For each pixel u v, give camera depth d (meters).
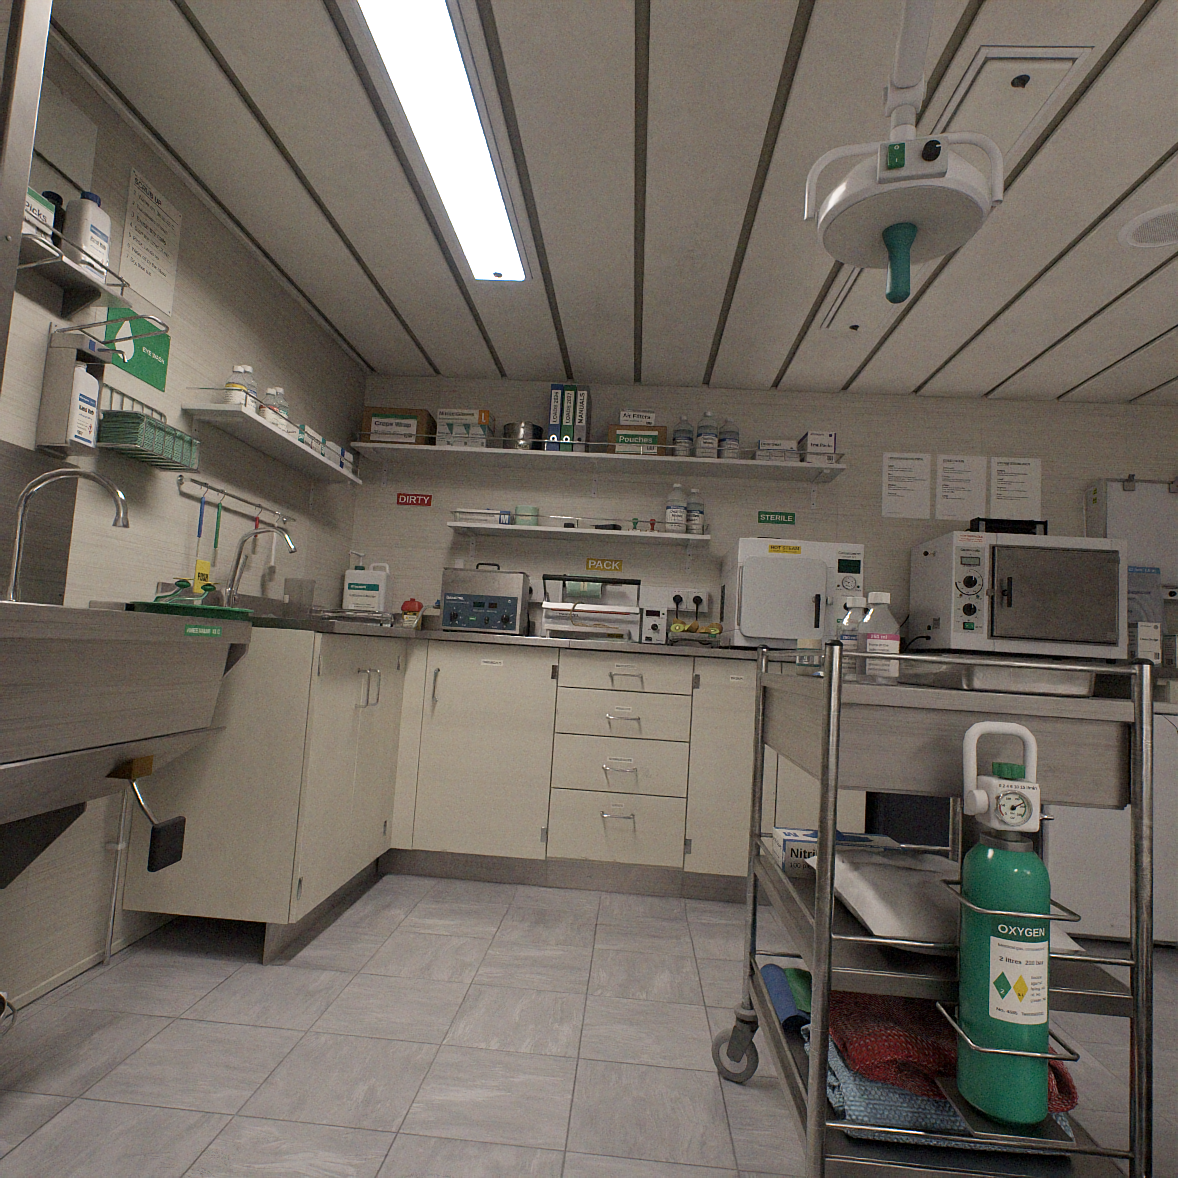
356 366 3.393
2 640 1.043
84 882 1.861
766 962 2.195
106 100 1.773
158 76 1.685
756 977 1.555
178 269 2.088
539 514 3.412
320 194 2.098
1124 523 3.131
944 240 1.105
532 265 2.415
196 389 2.143
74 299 1.684
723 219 2.096
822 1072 1.000
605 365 3.219
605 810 2.712
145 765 1.489
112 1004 1.718
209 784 2.017
